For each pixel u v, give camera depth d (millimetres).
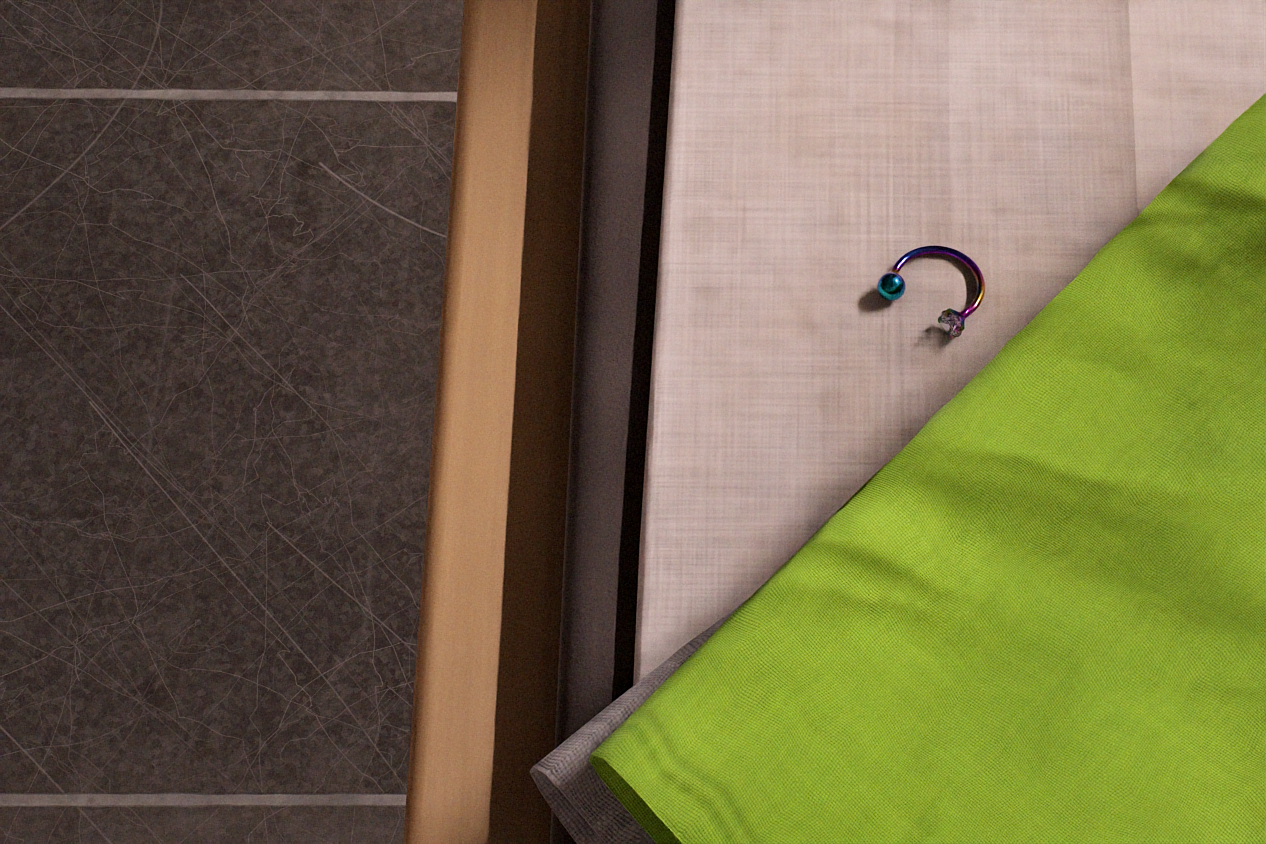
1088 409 469
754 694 442
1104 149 511
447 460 497
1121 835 440
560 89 532
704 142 509
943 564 456
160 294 1417
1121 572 460
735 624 445
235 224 1437
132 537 1358
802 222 503
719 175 506
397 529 1364
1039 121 514
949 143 511
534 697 478
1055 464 465
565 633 473
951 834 439
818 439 483
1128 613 457
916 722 447
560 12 540
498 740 474
